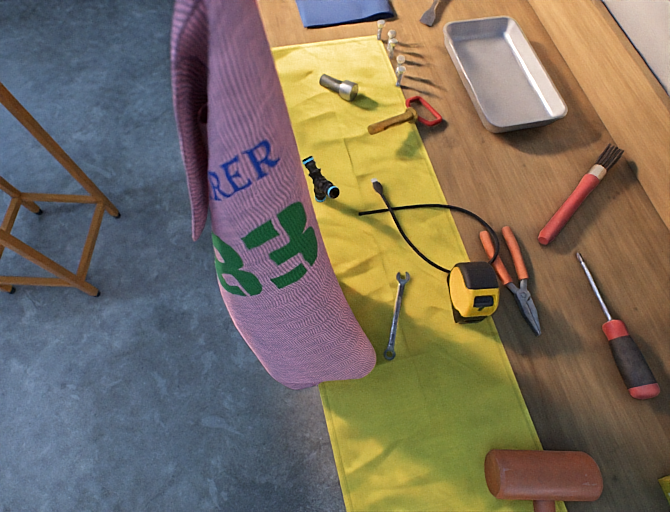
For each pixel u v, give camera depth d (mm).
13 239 1022
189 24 143
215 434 1290
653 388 493
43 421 1272
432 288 563
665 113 590
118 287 1454
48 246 1497
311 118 664
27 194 1428
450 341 536
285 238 237
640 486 482
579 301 570
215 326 1422
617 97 662
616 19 670
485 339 540
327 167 629
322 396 499
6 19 1920
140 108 1765
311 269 279
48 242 1503
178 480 1234
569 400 516
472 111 692
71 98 1764
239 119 161
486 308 502
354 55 725
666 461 495
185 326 1416
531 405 511
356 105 680
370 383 509
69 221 1540
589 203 635
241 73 147
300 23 749
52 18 1940
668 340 555
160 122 1743
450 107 693
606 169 632
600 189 646
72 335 1379
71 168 1249
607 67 669
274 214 217
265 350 404
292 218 229
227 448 1277
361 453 477
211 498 1221
